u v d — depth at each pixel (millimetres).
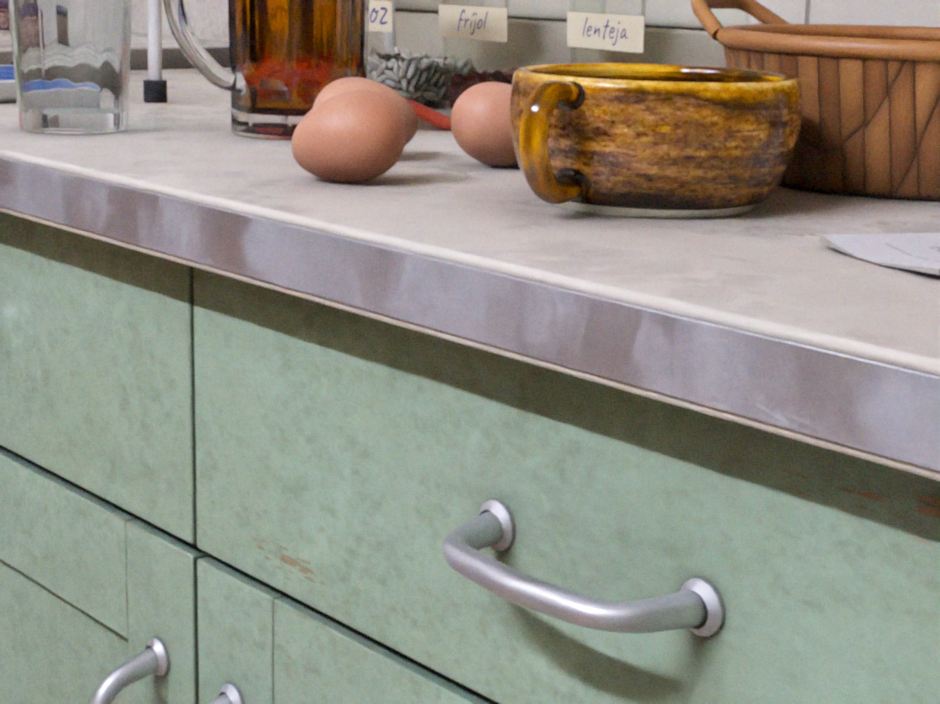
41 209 886
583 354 584
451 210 736
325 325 760
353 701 782
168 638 910
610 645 643
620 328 569
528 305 603
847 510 548
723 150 708
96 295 923
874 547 541
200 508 866
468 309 629
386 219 707
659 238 675
